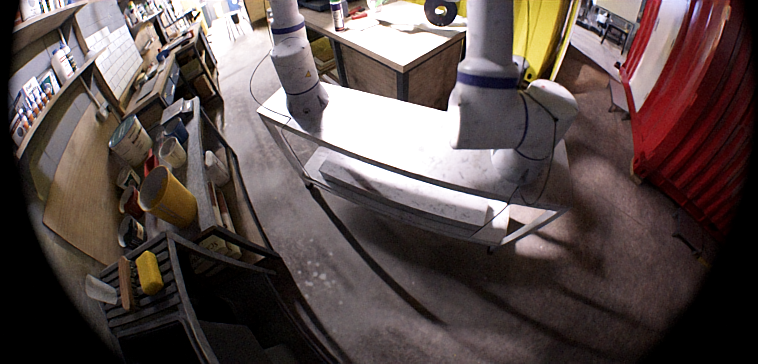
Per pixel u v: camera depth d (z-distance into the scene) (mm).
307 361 385
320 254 1021
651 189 748
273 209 1247
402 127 766
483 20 406
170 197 441
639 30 1508
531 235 956
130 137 611
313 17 1549
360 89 1522
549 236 909
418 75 1173
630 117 1362
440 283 850
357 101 893
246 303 585
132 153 618
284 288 820
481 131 432
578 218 924
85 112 347
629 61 1760
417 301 780
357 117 820
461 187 572
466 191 579
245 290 645
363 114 831
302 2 1822
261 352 250
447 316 682
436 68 1286
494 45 405
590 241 754
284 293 794
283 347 407
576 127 1560
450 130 532
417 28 1215
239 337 249
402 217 1017
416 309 741
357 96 918
